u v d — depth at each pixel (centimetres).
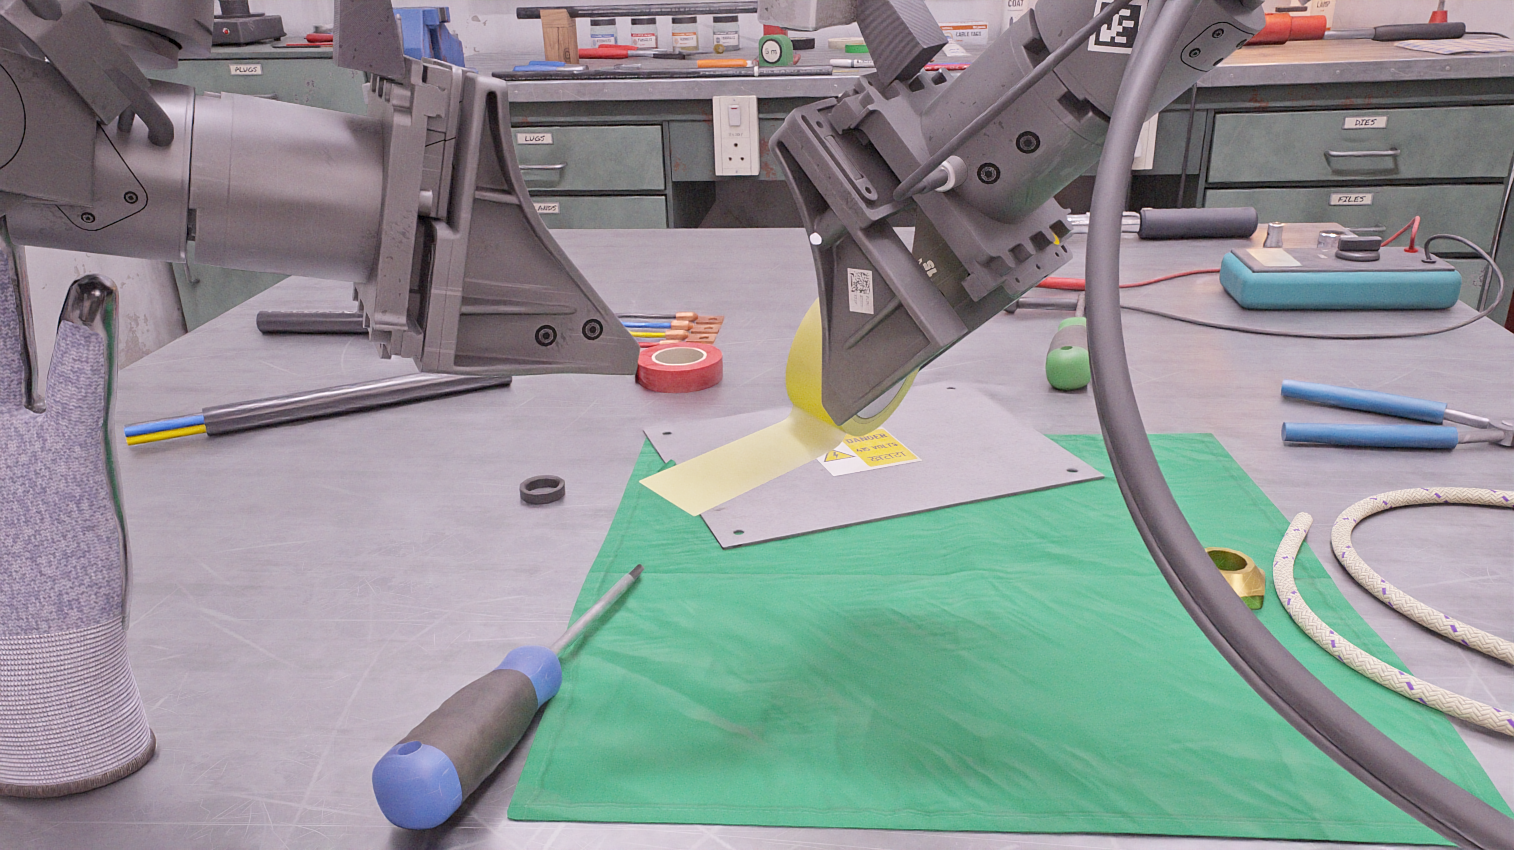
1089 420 78.3
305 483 73.0
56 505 42.5
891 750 47.0
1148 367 87.4
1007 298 49.6
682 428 78.3
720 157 243.8
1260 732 47.4
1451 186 232.7
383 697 51.7
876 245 41.7
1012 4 285.9
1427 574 58.7
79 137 31.9
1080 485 68.9
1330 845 41.8
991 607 56.5
